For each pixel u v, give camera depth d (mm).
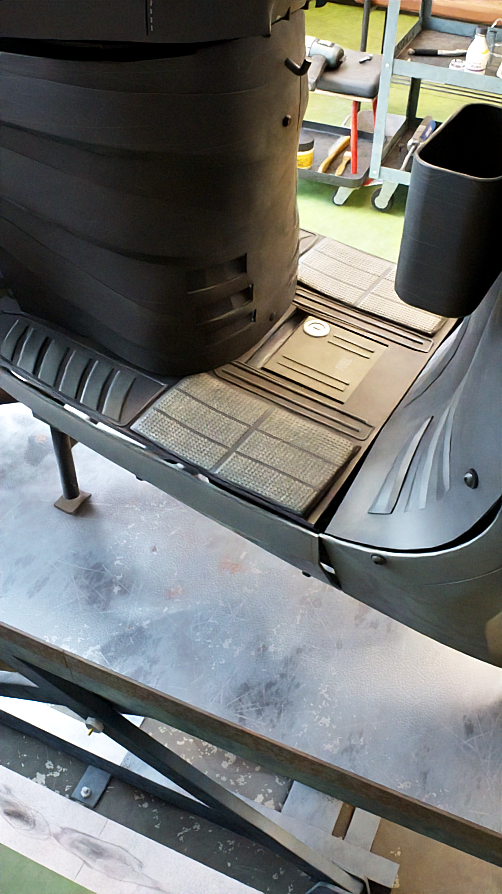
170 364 799
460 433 604
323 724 902
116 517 1105
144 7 579
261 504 796
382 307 911
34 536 1081
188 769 1266
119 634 979
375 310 906
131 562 1053
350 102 3158
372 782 827
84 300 781
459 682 938
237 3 579
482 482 570
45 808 1282
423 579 662
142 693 910
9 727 1626
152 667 949
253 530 733
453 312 545
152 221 699
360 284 938
